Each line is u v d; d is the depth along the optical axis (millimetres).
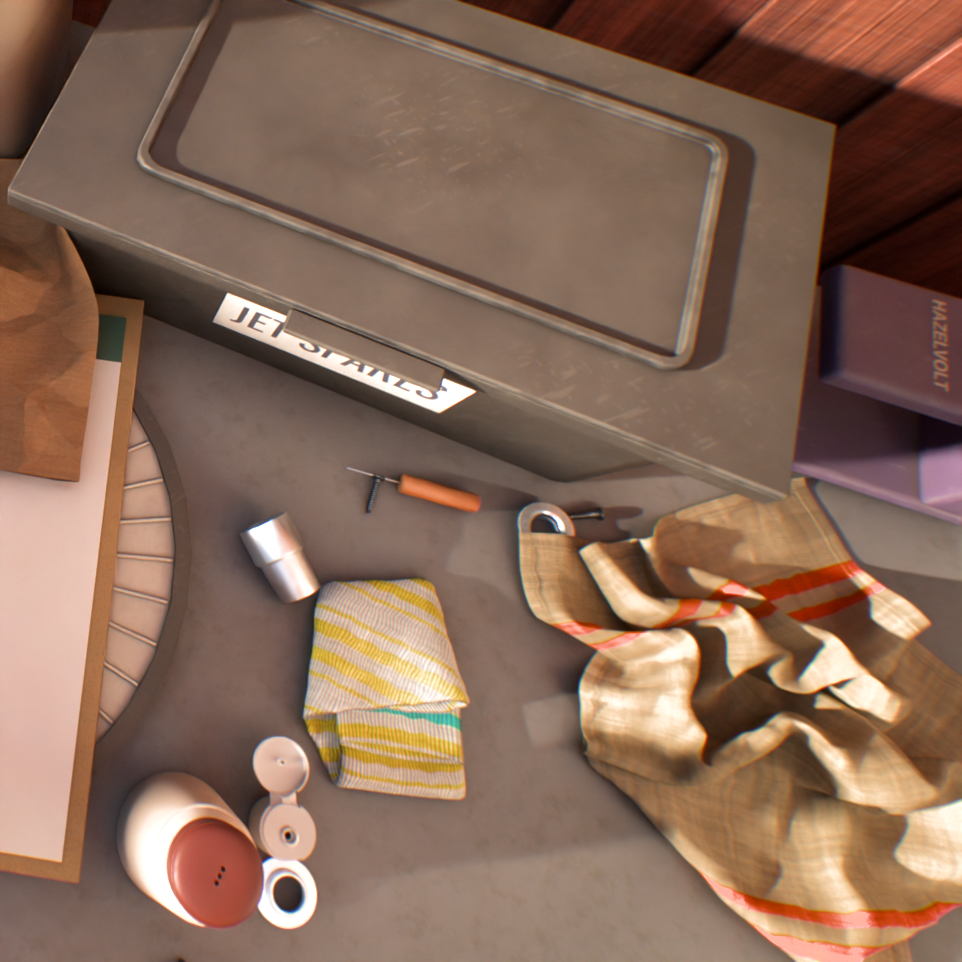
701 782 434
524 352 414
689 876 441
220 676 476
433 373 414
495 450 512
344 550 502
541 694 474
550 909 436
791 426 401
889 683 458
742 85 608
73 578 467
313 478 518
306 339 422
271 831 425
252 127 461
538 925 433
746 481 392
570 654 482
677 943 430
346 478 518
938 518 512
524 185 449
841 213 665
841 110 599
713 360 413
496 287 426
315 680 463
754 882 434
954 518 500
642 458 443
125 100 468
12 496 483
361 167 452
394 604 477
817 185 451
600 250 434
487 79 474
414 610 474
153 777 449
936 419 507
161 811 391
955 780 435
